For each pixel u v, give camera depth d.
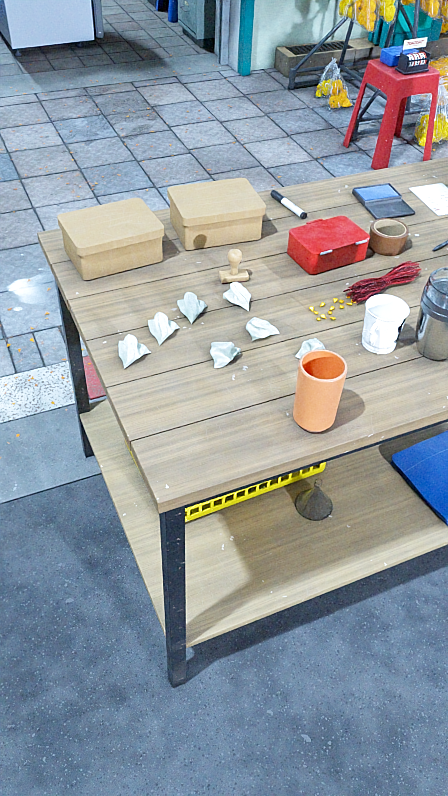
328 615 1.799
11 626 1.745
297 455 1.165
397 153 3.747
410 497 1.835
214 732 1.582
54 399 2.320
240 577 1.646
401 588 1.863
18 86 4.203
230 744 1.565
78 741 1.557
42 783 1.494
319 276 1.540
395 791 1.509
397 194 1.792
